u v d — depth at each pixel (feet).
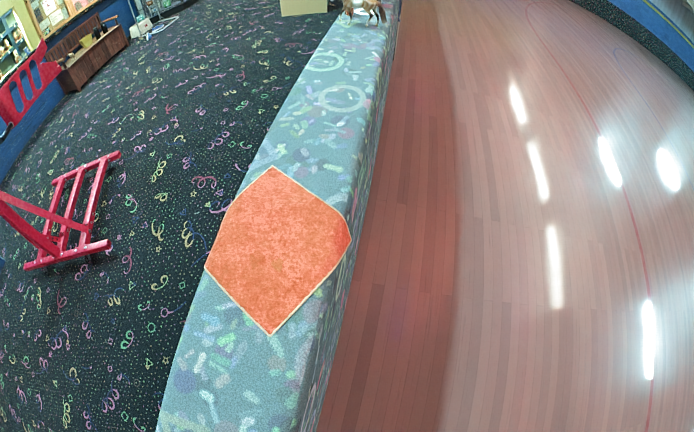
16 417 2.306
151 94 7.770
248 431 1.097
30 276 4.393
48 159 6.675
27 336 3.569
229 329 1.377
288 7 10.078
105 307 4.204
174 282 4.535
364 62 2.639
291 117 2.197
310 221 1.699
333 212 1.729
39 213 3.460
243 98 7.134
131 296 4.359
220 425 1.103
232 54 8.655
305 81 2.468
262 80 7.560
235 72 7.931
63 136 7.260
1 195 2.587
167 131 6.640
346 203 1.800
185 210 5.317
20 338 3.491
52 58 7.490
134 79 8.595
